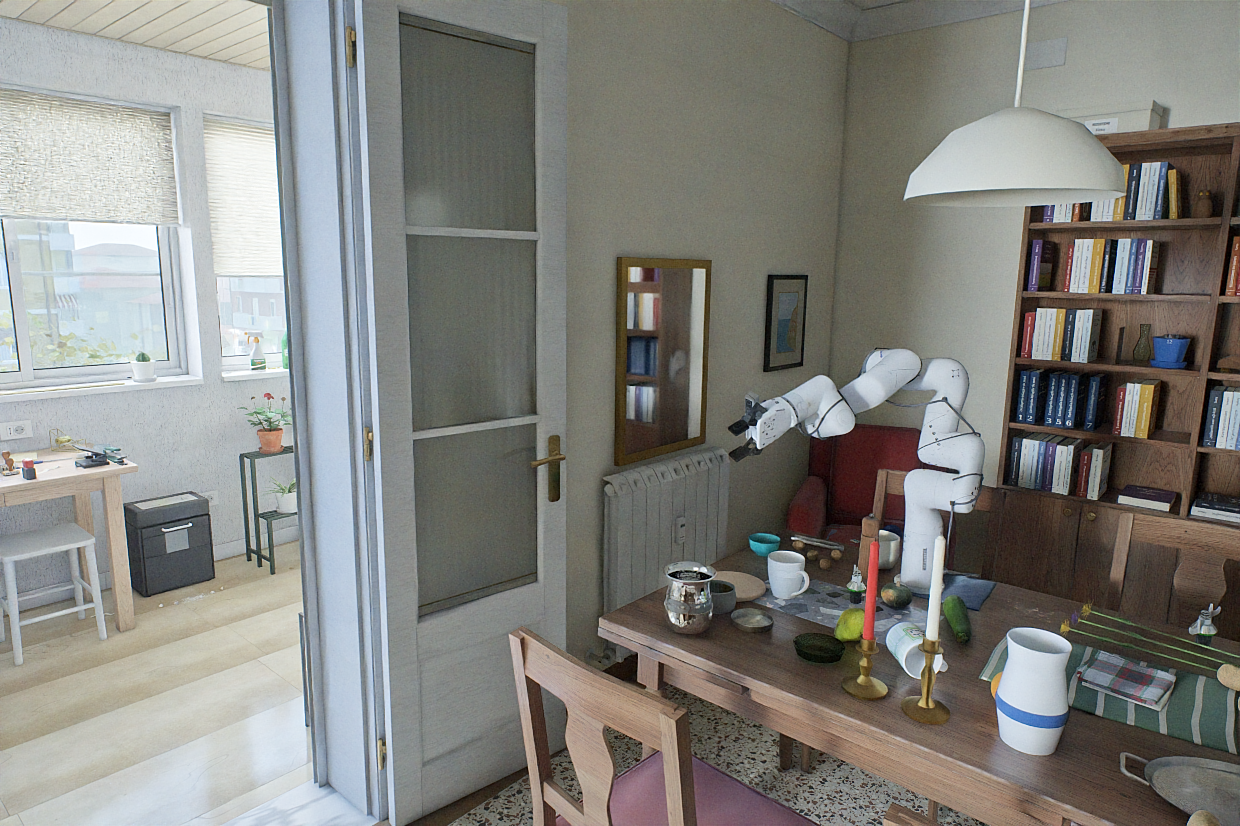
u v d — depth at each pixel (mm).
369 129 1876
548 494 2393
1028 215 3121
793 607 1925
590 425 2726
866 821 2274
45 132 3521
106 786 2384
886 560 2165
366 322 2009
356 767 2274
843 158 3904
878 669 1630
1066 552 3159
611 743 2635
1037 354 3178
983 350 3581
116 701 2849
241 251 4236
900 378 1932
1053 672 1318
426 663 2204
